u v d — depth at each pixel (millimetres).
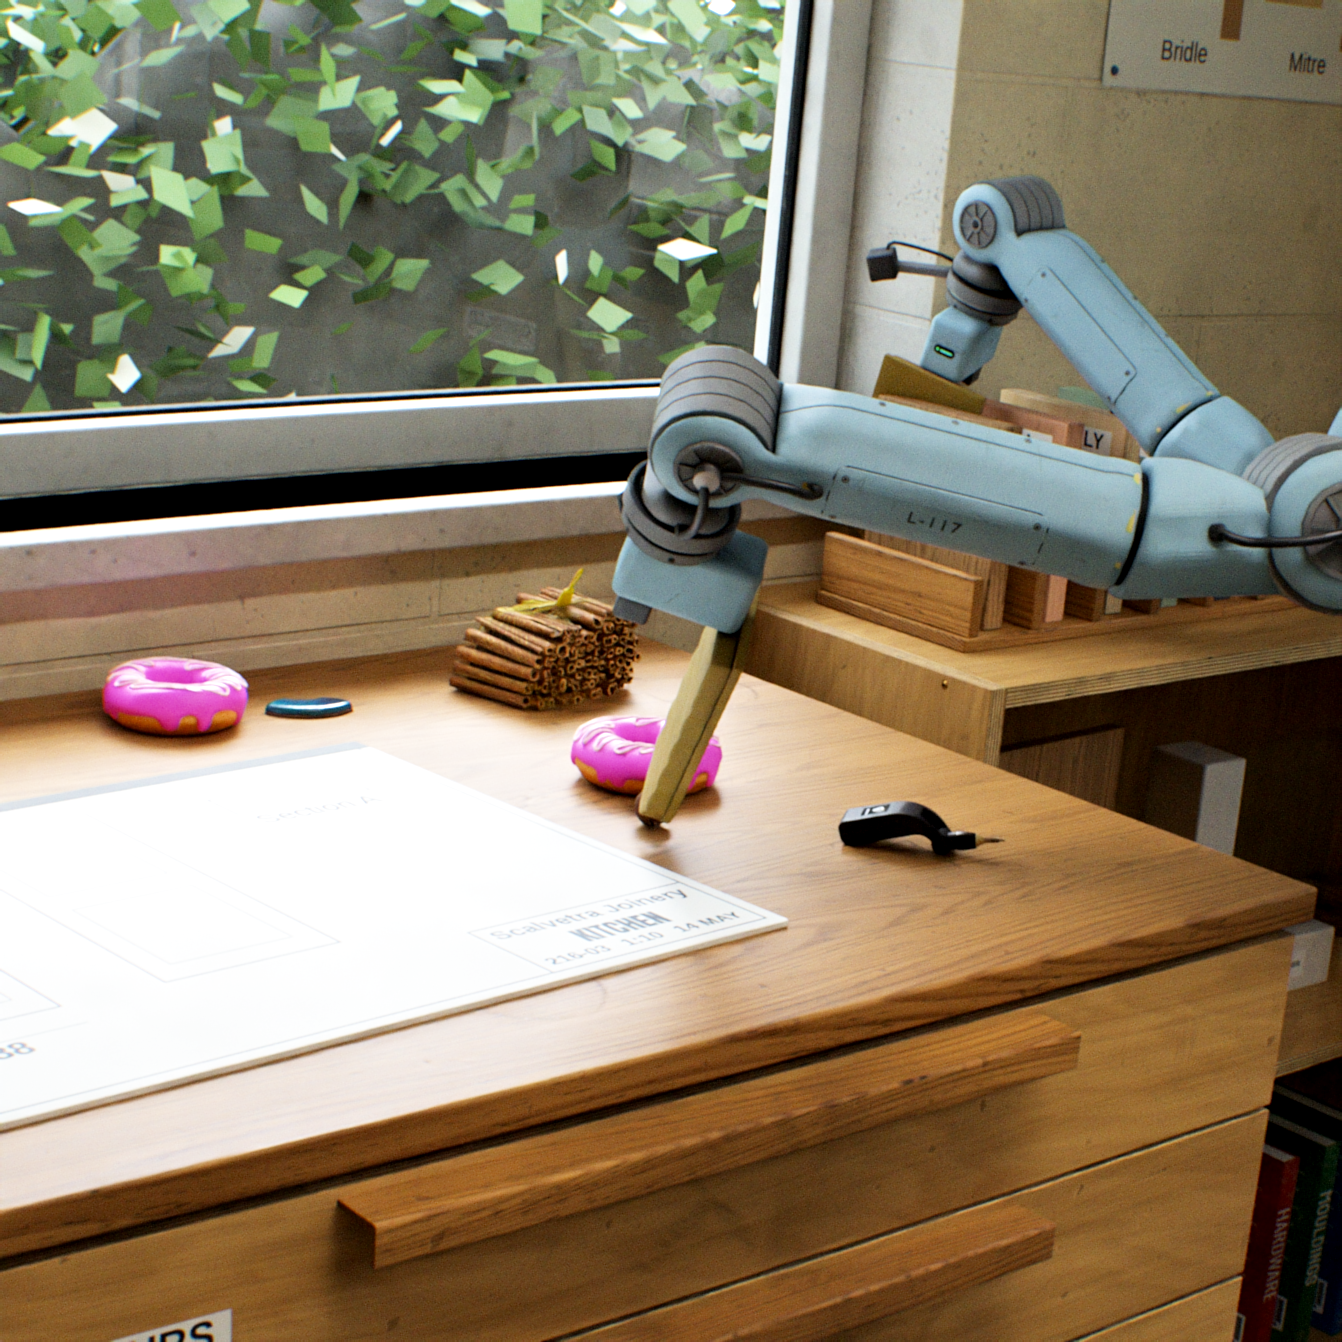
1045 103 2546
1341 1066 3230
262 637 2119
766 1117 1500
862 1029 1577
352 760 1901
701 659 1735
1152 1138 1807
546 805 1862
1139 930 1736
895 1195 1643
